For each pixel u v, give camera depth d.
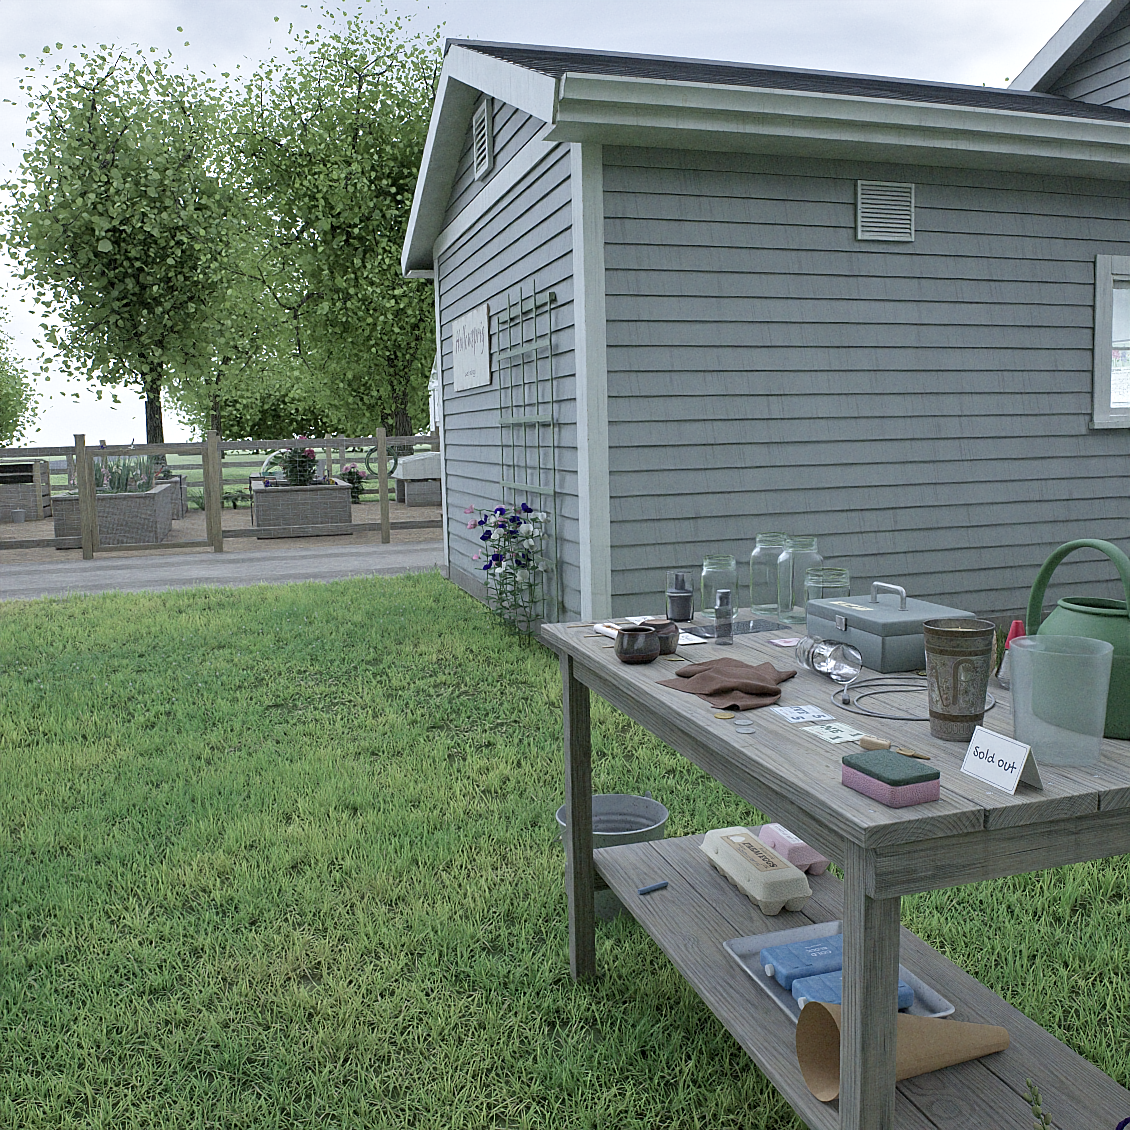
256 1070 1.934
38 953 2.348
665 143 4.789
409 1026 2.095
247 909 2.603
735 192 4.991
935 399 5.435
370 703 4.573
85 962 2.370
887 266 5.269
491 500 7.014
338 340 31.748
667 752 3.866
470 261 7.213
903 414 5.379
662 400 5.007
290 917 2.567
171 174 34.865
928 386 5.407
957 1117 1.352
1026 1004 2.069
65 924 2.514
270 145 31.055
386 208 29.655
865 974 1.133
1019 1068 1.451
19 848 3.055
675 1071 1.911
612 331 4.896
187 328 39.980
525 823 3.180
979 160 5.173
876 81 6.889
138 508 12.054
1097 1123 1.325
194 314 37.071
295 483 12.833
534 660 5.446
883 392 5.331
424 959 2.348
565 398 5.232
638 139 4.713
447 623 6.583
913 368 5.367
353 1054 1.970
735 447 5.141
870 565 5.423
